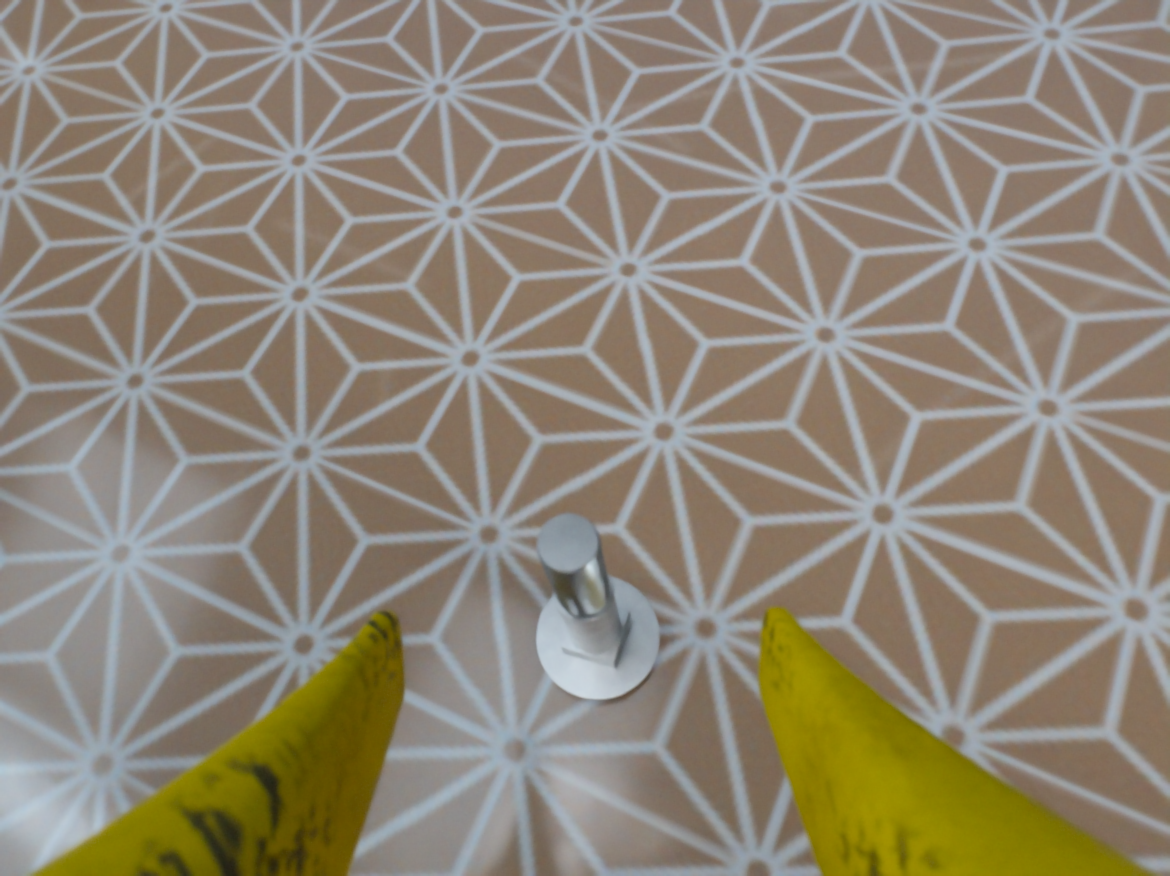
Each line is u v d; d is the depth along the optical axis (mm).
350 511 192
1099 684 164
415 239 223
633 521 185
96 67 260
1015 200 211
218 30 263
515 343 207
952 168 217
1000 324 197
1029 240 206
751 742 165
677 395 197
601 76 241
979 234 208
